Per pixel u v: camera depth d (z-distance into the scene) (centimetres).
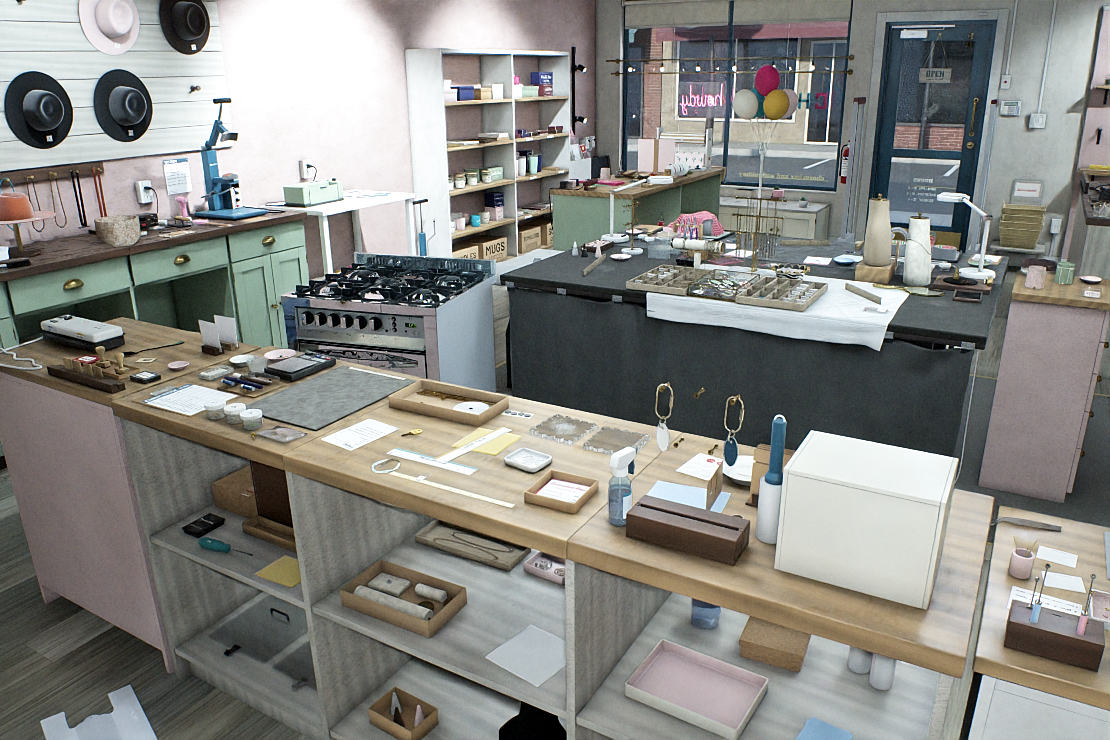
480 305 352.1
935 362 265.5
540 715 180.5
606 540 145.5
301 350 338.4
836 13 767.2
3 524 330.4
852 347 279.6
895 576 125.5
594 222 573.3
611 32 880.8
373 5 603.5
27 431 246.4
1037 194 720.8
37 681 241.8
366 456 179.3
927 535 121.0
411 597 197.1
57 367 230.7
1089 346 312.5
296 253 503.8
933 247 358.1
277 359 237.7
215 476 241.9
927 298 297.8
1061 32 676.6
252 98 526.5
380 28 613.7
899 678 167.7
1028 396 329.2
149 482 222.8
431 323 314.2
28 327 426.7
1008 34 696.9
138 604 242.0
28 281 368.3
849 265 349.9
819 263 353.9
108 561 243.8
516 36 765.2
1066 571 133.1
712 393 309.8
